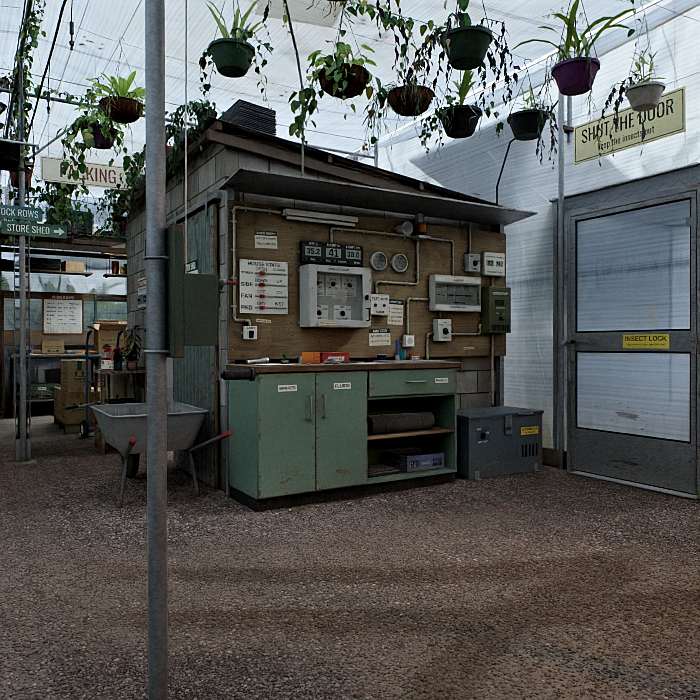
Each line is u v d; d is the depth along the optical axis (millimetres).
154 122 1566
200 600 2547
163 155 1582
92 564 2971
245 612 2436
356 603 2518
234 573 2852
